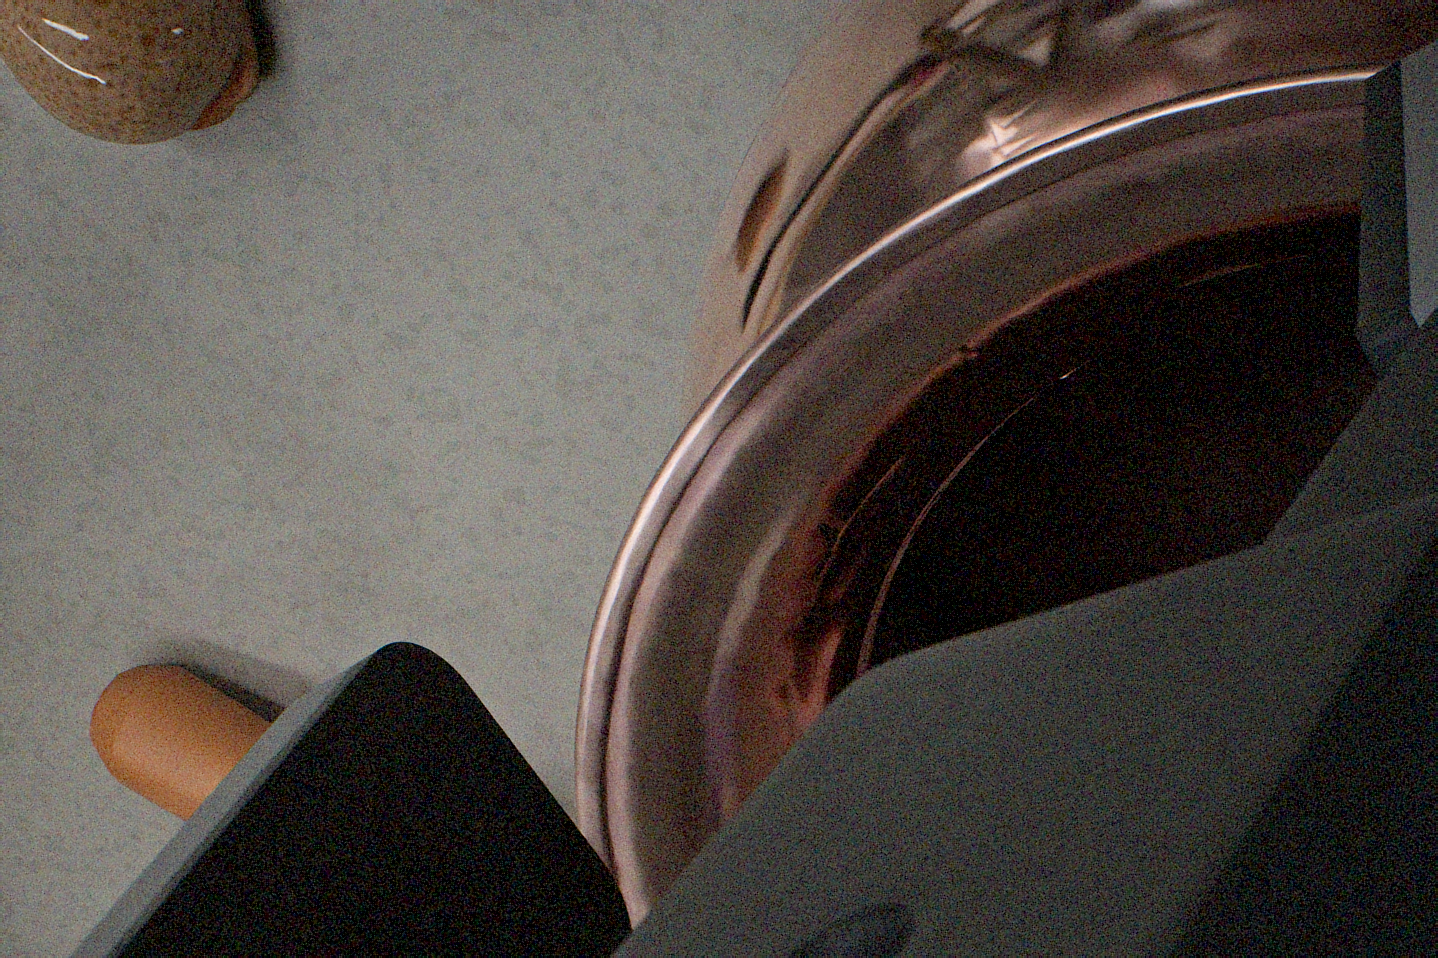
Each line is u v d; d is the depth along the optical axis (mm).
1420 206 63
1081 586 257
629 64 222
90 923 322
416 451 258
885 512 138
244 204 239
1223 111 110
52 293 250
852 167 152
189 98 217
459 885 106
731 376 125
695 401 173
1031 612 259
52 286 249
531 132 229
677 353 245
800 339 123
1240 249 119
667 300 240
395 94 228
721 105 224
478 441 256
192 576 276
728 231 168
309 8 222
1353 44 135
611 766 147
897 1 154
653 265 238
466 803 109
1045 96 143
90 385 258
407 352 249
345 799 101
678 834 152
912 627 243
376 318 247
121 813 306
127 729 274
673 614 138
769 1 216
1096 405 240
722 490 131
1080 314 124
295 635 280
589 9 219
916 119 148
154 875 94
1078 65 141
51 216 243
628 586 136
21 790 306
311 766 99
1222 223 117
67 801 306
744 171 169
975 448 142
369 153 233
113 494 269
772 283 159
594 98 225
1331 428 237
